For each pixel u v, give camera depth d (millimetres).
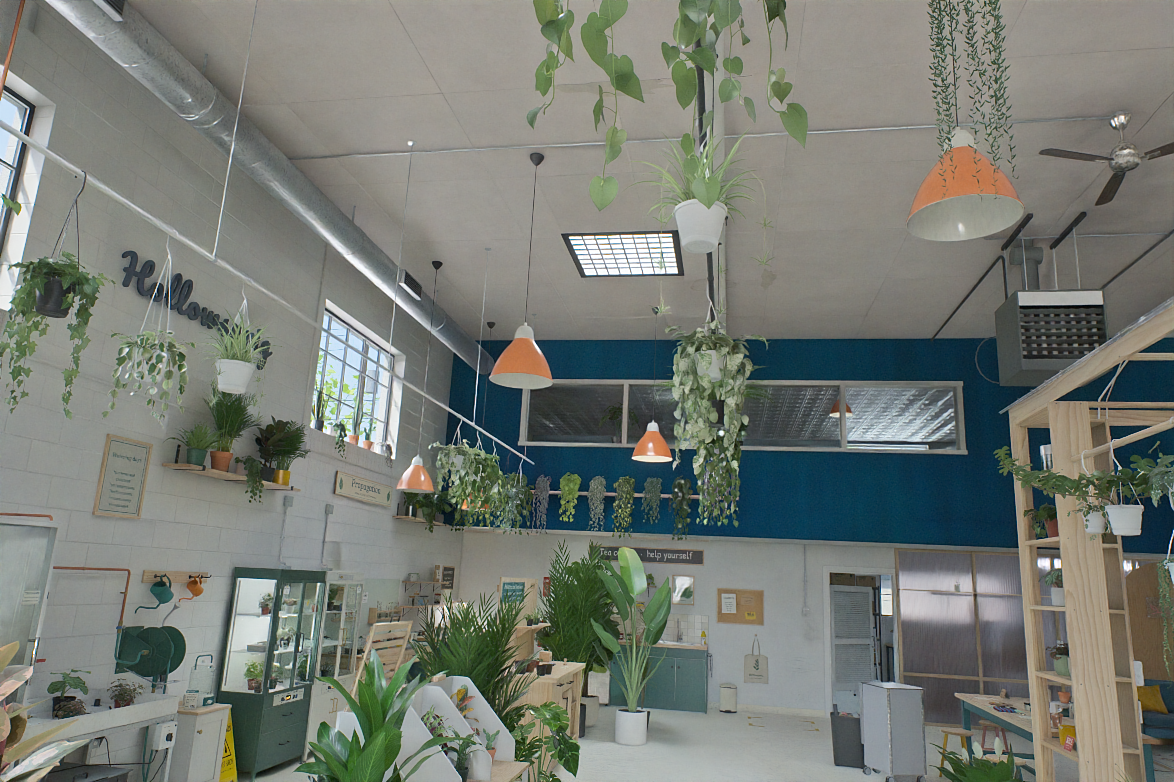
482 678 5370
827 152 6653
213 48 5712
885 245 8362
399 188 7660
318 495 8431
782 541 11757
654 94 5984
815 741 9610
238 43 5642
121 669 5668
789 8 5030
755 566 12125
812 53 5439
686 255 8873
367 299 9536
